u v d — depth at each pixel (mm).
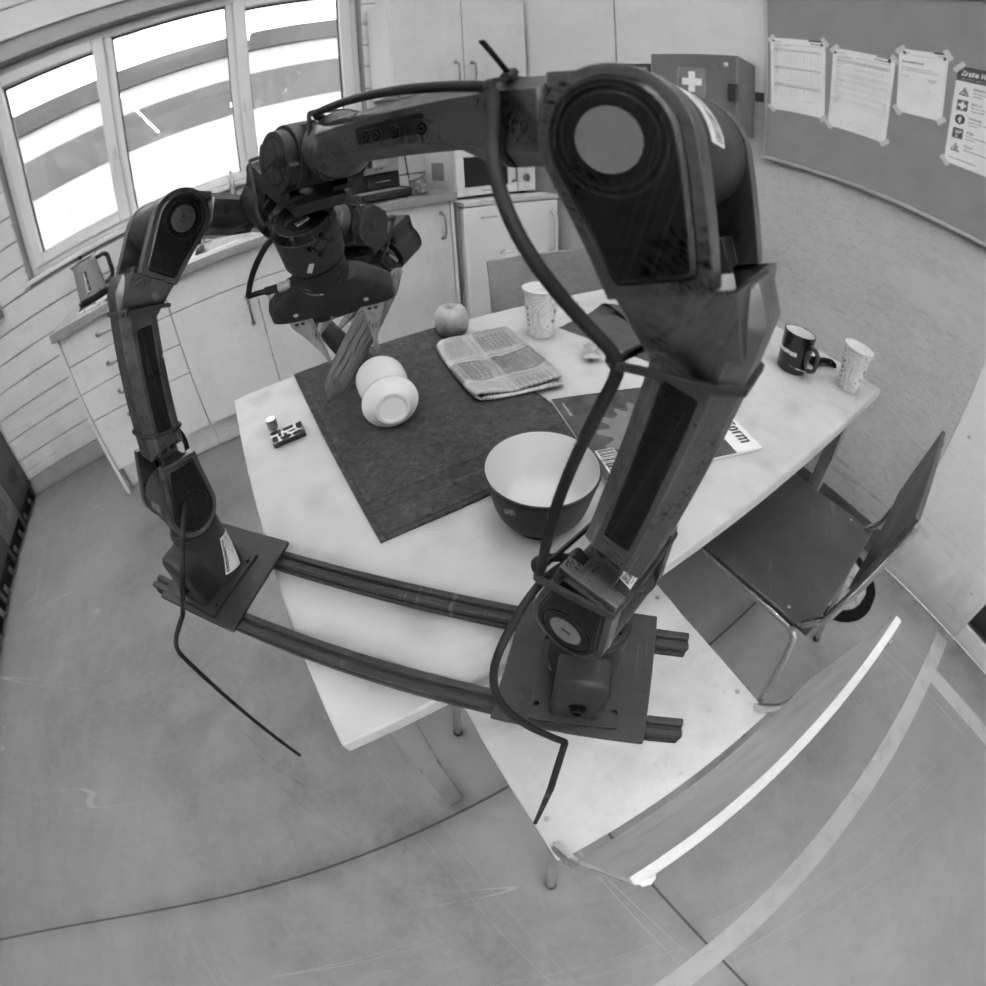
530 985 564
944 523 1022
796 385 836
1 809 612
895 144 658
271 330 1818
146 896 603
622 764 609
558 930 675
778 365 892
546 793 353
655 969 557
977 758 672
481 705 400
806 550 879
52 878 526
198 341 1645
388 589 498
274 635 454
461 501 616
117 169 1299
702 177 108
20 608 1257
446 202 1871
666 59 1052
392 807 926
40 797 707
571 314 167
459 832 880
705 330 149
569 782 596
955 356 822
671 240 128
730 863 735
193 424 1838
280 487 658
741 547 906
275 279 1691
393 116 185
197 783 907
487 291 2247
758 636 1207
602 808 558
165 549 1542
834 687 358
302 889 734
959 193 565
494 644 469
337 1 1288
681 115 98
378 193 1733
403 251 596
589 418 198
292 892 723
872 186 815
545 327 949
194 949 528
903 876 526
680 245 127
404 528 585
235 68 1316
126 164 1326
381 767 1005
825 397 806
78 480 1916
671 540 303
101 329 1329
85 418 1888
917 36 384
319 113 210
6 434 1548
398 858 825
